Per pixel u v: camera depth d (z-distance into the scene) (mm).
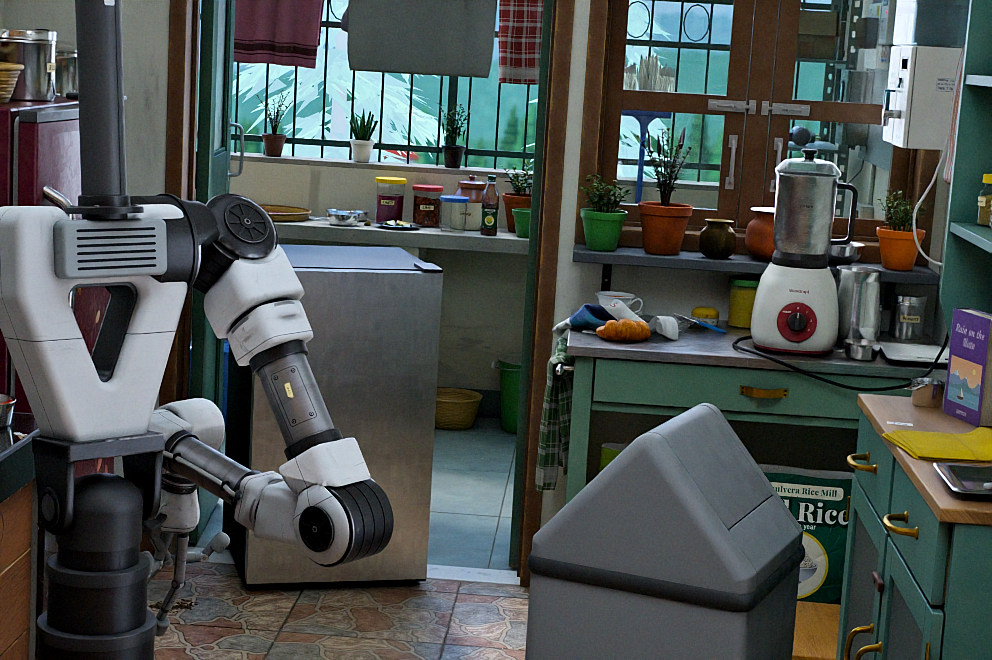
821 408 4084
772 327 4123
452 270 6762
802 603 4036
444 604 4572
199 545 4962
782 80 4604
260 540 4545
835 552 4180
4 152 3040
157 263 2112
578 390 4122
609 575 2804
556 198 4583
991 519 2624
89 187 2065
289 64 6198
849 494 4178
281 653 4147
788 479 4184
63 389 2065
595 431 4685
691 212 4462
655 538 2770
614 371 4101
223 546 2525
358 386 4543
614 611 2815
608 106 4643
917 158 4562
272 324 2187
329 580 4614
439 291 4557
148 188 4656
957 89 3883
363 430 4567
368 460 4585
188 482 2445
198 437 2408
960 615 2655
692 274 4601
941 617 2659
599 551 2812
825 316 4114
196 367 4865
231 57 5137
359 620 4410
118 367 2122
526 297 4776
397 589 4672
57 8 4595
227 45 5081
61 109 3146
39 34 3281
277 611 4443
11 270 2031
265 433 4499
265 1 6154
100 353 2154
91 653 2105
